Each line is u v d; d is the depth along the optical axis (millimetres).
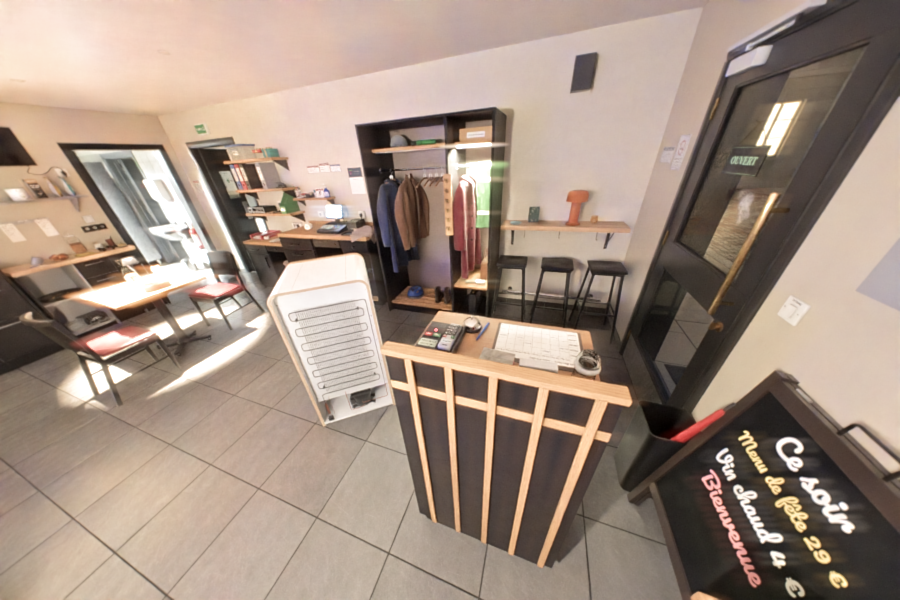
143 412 2143
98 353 2121
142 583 1237
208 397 2245
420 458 1059
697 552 965
